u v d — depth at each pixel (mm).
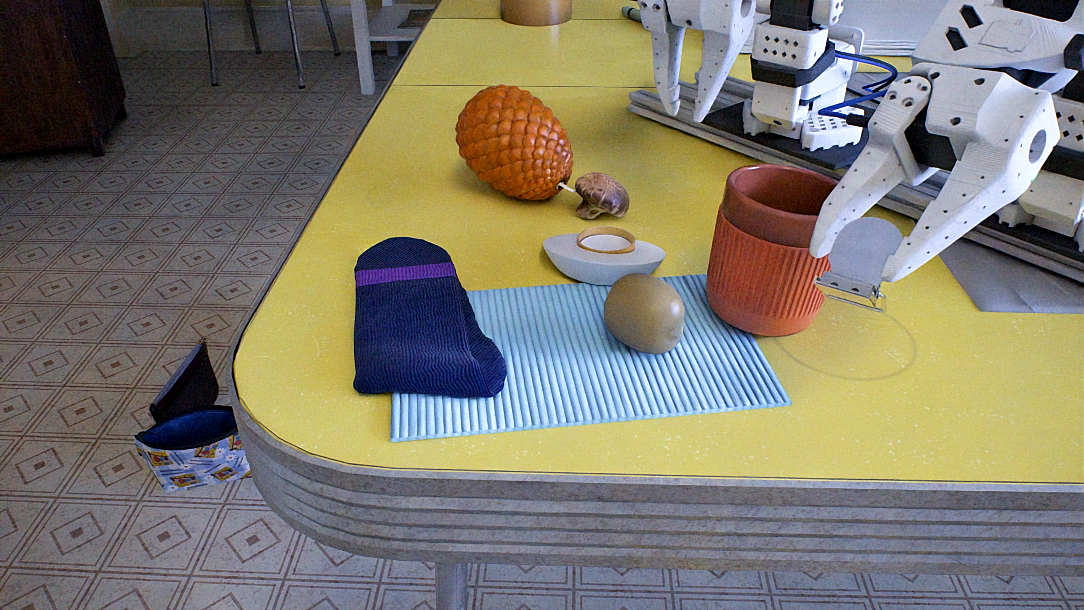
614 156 758
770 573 1282
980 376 483
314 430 446
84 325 1858
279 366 494
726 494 414
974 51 367
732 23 497
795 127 707
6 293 1974
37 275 2044
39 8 2395
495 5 1244
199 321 1871
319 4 3584
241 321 1871
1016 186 345
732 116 764
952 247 614
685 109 797
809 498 414
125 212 2335
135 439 1372
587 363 490
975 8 377
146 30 3656
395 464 424
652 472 419
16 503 1403
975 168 344
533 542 440
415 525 437
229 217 2305
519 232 635
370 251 604
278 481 456
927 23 1082
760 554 441
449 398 463
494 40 1082
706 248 613
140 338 1815
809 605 1231
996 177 337
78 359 1750
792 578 1273
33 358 1753
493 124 638
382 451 432
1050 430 443
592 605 1234
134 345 1793
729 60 521
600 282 558
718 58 518
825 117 718
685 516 424
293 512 465
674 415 453
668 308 468
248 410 460
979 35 369
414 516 434
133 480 1451
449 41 1079
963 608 1223
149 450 1361
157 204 2377
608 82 936
